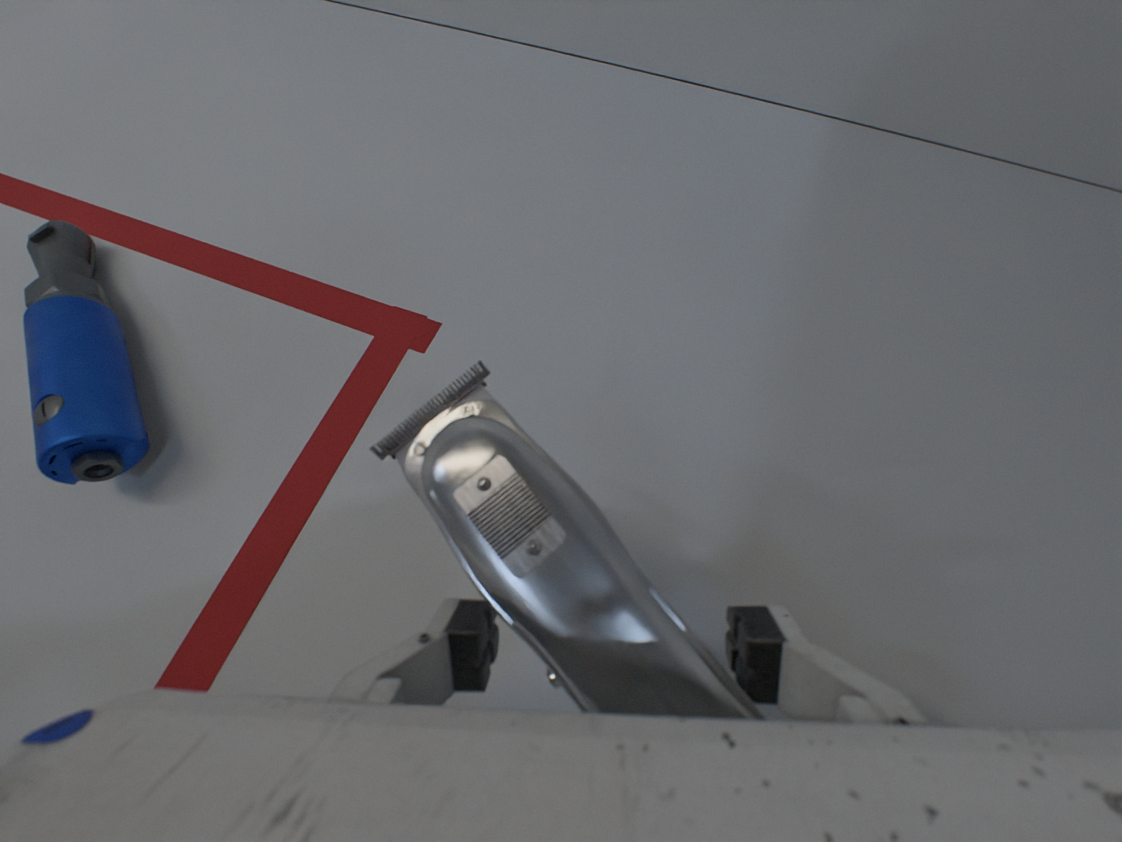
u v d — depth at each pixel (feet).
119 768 0.222
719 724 0.241
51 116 1.287
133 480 0.847
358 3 1.506
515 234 1.096
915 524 0.816
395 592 0.769
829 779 0.206
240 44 1.429
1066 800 0.191
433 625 0.376
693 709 0.323
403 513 0.823
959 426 0.894
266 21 1.483
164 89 1.335
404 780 0.213
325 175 1.180
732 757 0.219
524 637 0.356
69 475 0.745
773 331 0.984
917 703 0.703
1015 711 0.697
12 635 0.738
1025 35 0.995
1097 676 0.716
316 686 0.712
